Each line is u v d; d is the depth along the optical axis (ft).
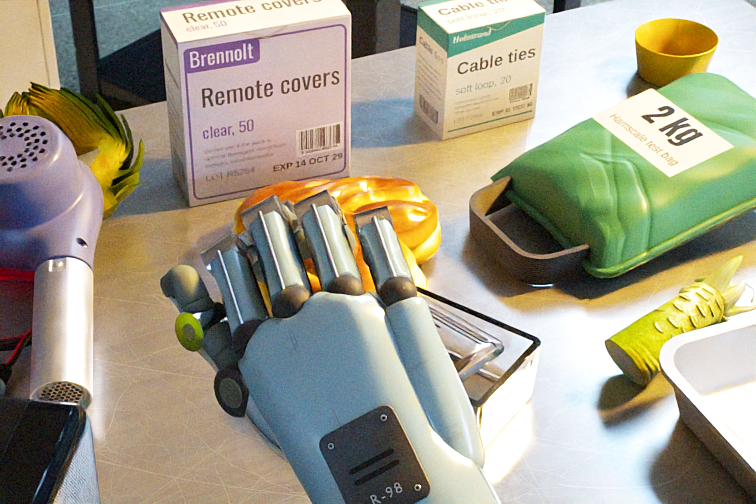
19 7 7.446
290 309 1.984
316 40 3.197
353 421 1.922
